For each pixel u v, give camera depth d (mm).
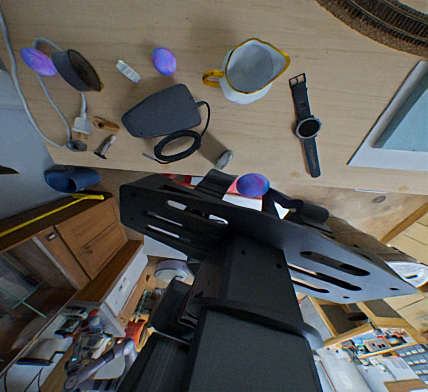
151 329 2460
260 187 134
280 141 289
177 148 302
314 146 285
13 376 1126
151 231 82
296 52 216
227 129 279
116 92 249
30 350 966
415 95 232
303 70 228
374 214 1632
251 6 192
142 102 235
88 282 1304
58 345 1021
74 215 1056
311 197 1519
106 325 1457
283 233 58
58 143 301
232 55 195
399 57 217
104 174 1418
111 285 1360
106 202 1366
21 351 849
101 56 224
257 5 192
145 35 210
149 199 65
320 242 56
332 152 299
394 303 1628
